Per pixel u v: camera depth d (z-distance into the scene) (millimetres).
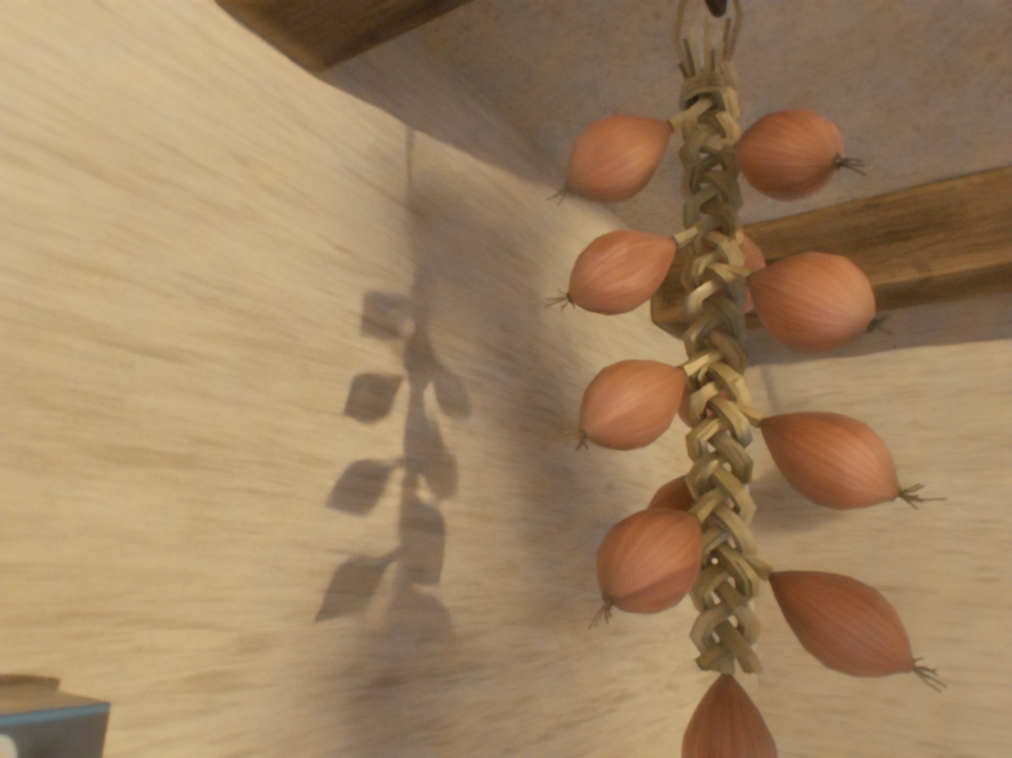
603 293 292
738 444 286
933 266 803
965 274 795
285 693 450
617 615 814
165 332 410
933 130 734
